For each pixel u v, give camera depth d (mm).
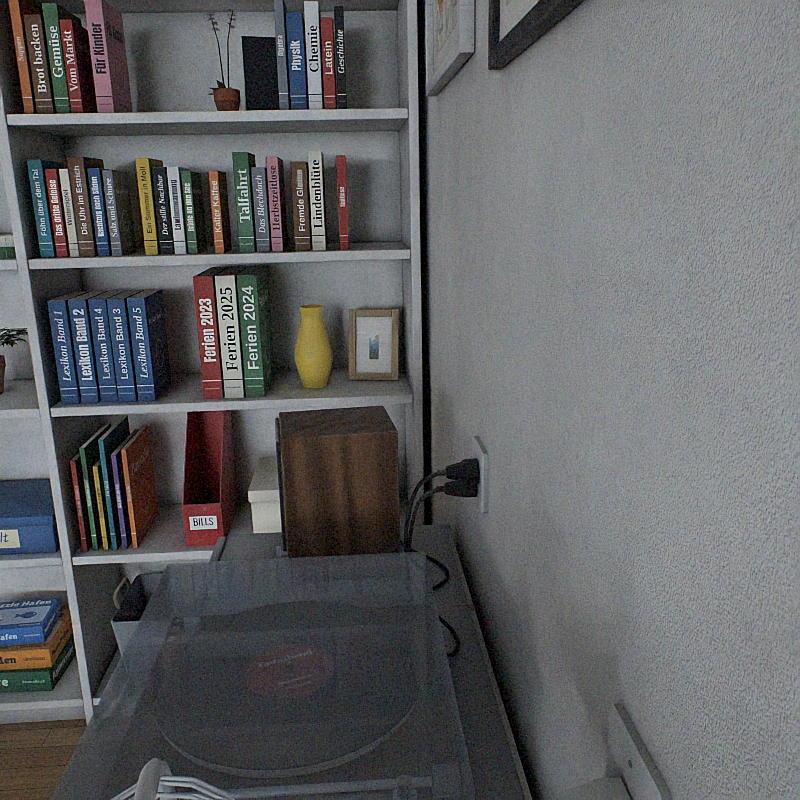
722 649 374
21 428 2086
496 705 914
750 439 340
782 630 320
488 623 1084
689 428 402
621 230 492
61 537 1833
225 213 1749
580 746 634
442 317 1507
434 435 1754
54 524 1872
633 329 477
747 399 341
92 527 1867
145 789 272
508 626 933
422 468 1843
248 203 1687
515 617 887
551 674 724
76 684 2015
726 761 375
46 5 1570
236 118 1616
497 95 878
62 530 1829
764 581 333
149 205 1680
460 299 1244
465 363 1214
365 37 1882
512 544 888
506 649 952
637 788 478
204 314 1745
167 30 1852
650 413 455
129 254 1749
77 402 1780
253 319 1763
